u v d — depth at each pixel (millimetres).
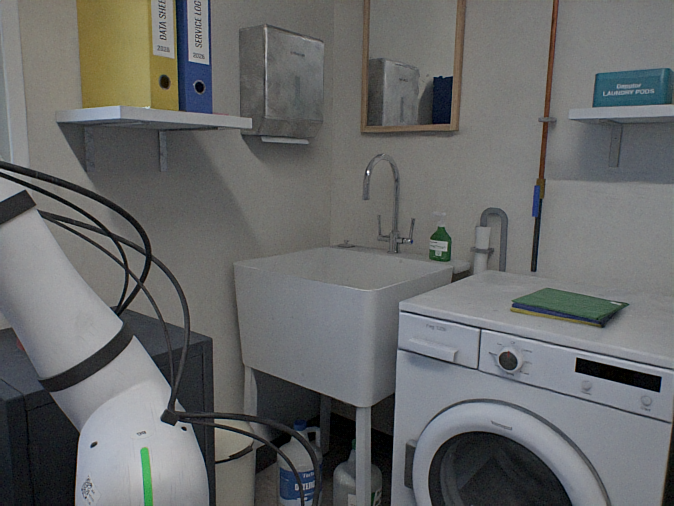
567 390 1098
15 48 1233
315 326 1528
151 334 1263
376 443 2217
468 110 1800
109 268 1493
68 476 1016
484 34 1736
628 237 1546
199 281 1742
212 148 1718
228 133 1761
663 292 1507
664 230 1488
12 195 619
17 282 620
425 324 1290
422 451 1288
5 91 1237
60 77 1331
